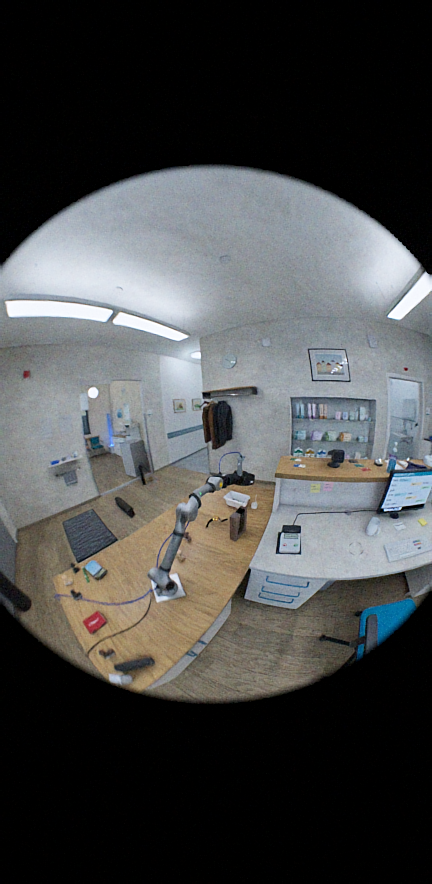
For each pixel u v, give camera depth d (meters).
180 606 0.339
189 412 4.742
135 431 4.394
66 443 1.805
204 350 2.859
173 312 1.758
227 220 0.289
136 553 0.632
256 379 2.469
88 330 1.492
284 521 0.845
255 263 0.802
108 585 0.361
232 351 2.569
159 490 2.761
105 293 0.911
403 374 0.910
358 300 0.781
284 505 1.016
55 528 1.163
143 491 2.706
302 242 0.359
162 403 3.787
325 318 1.527
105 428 5.552
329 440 1.850
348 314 1.196
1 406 0.624
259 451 2.706
